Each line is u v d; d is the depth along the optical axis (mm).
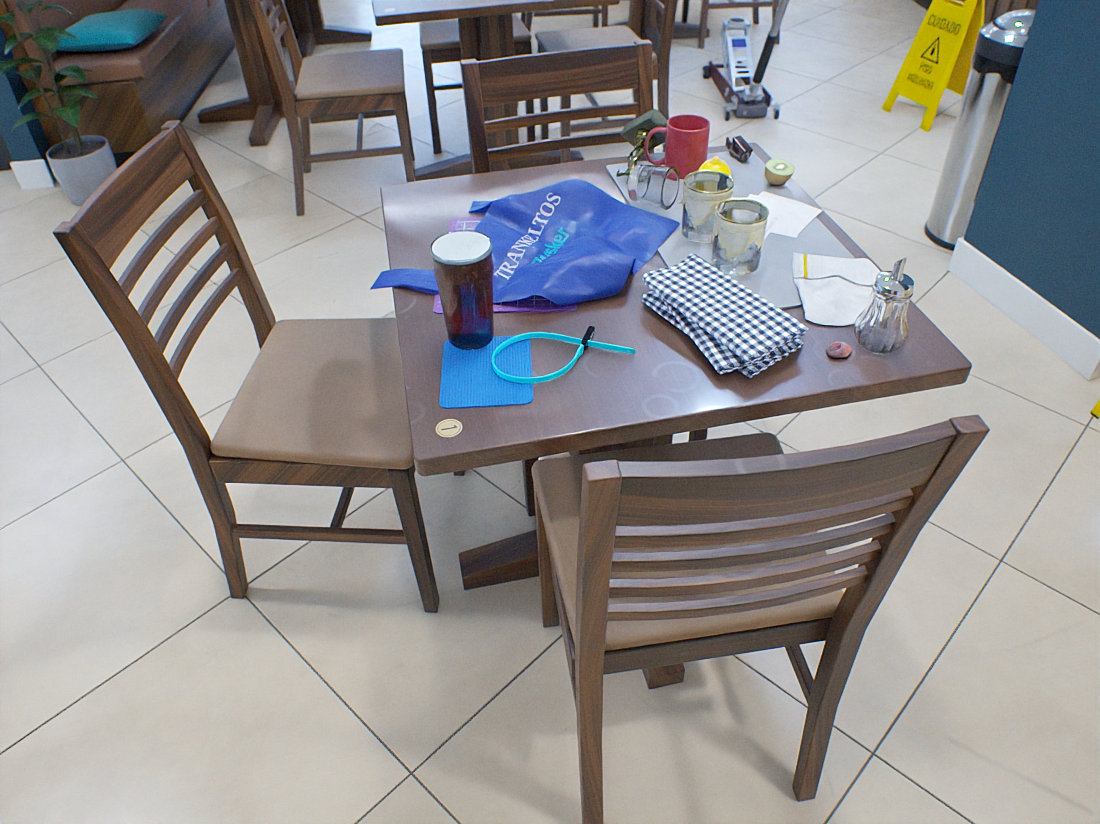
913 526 951
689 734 1513
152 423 2204
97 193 1268
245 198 3195
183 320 2571
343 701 1582
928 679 1581
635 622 1164
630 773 1461
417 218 1471
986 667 1595
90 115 3269
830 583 1036
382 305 2602
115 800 1435
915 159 3326
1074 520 1871
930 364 1125
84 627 1714
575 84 1744
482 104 1699
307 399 1550
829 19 4791
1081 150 2107
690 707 1554
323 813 1416
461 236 1111
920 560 1799
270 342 1690
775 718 1532
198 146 3598
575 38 3138
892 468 825
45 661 1652
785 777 1446
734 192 1509
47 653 1666
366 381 1586
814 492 827
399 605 1746
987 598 1718
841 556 994
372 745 1510
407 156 2973
